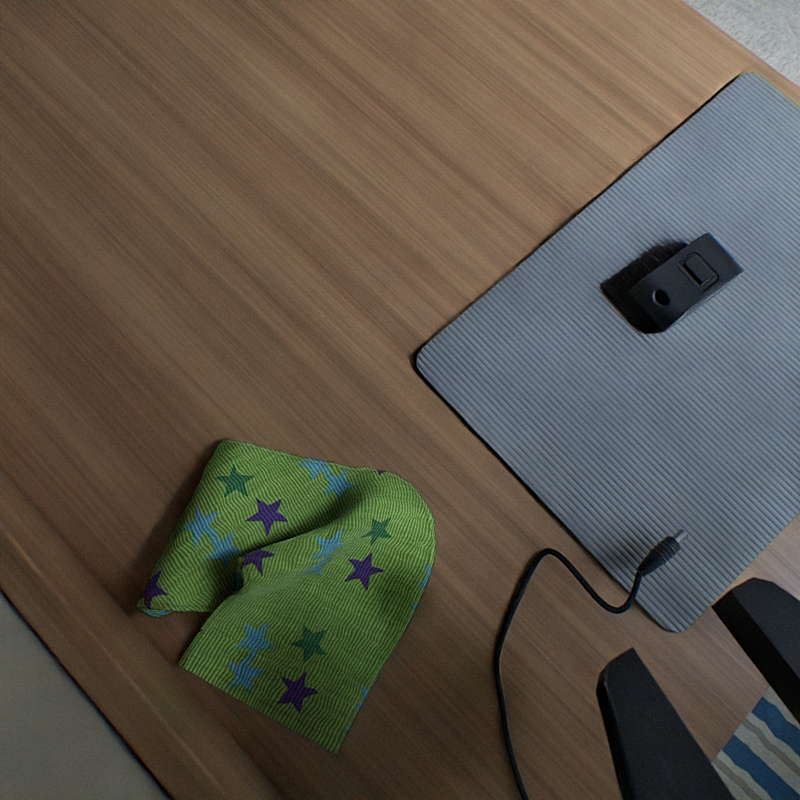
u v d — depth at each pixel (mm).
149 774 315
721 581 388
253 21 490
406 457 409
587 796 363
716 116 466
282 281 438
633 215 447
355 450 410
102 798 271
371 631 381
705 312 429
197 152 463
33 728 270
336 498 399
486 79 478
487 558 394
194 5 493
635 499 400
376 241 446
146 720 317
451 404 414
